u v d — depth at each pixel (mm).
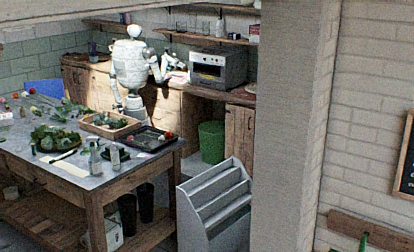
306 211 1627
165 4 716
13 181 3849
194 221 2794
